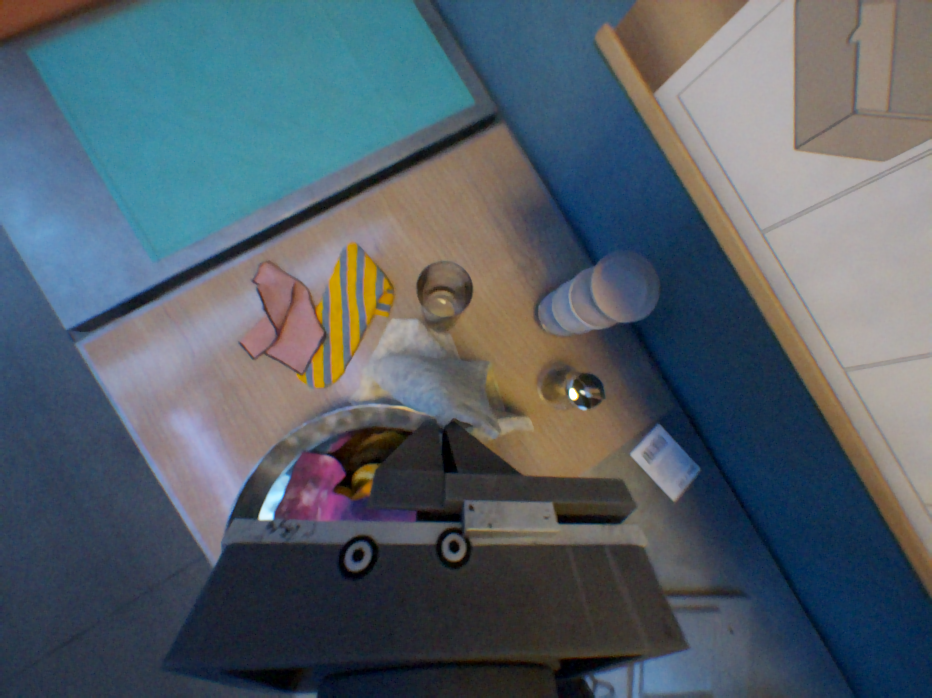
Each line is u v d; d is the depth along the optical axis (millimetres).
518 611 58
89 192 420
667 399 496
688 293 395
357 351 445
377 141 471
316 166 457
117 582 1076
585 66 350
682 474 493
